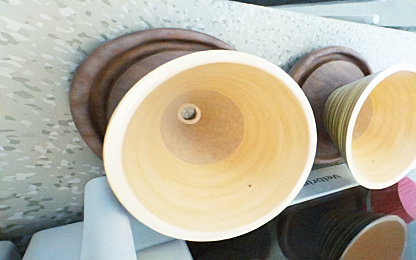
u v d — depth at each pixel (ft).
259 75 0.460
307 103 0.507
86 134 0.526
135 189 0.398
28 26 0.525
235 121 0.629
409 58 1.102
